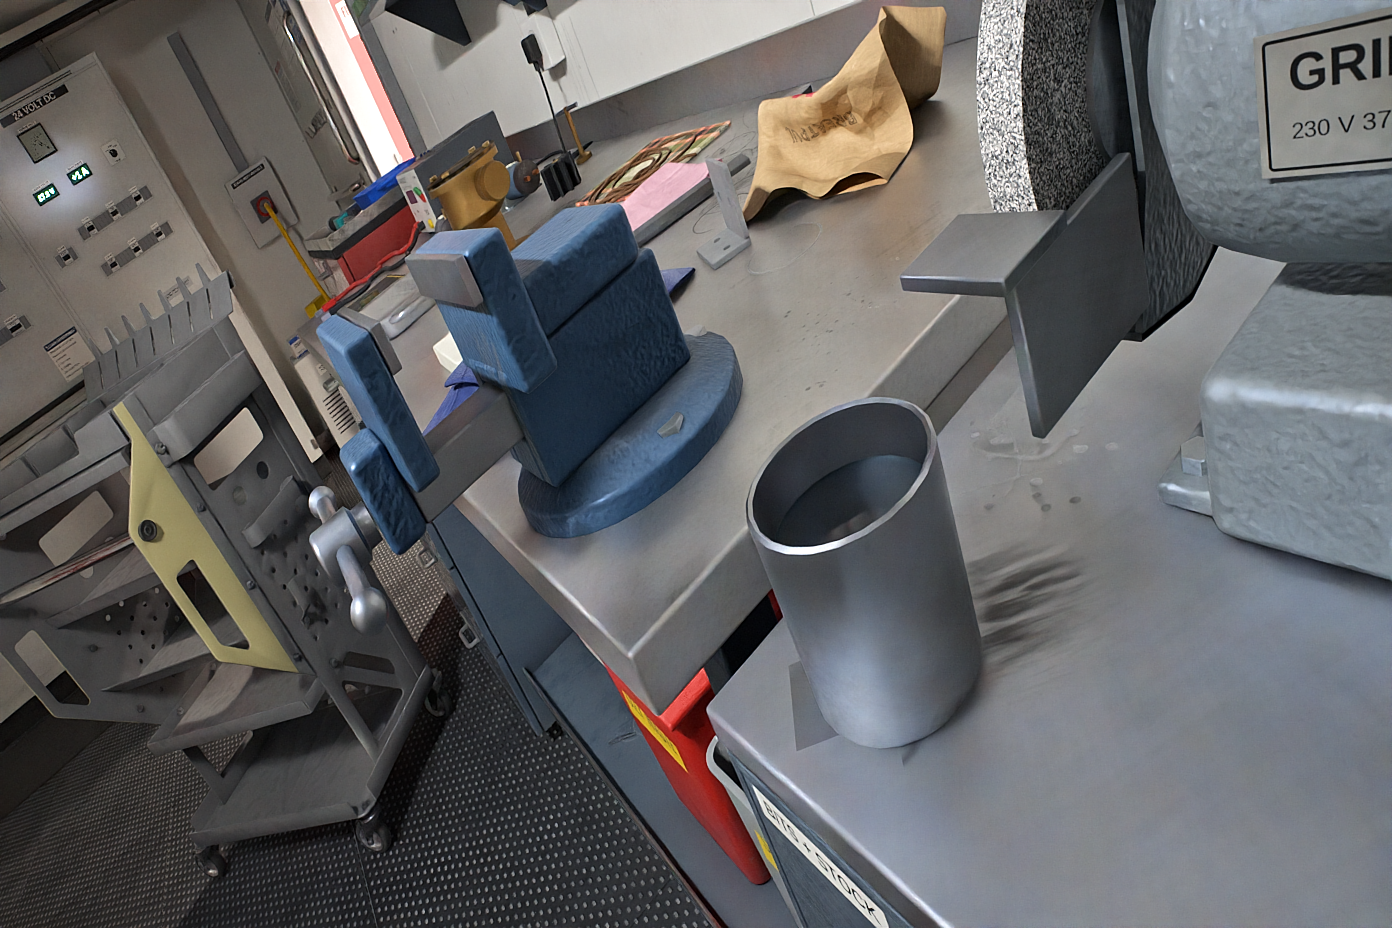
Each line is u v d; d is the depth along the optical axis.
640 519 0.470
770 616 0.456
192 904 2.222
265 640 1.761
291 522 1.889
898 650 0.303
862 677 0.311
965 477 0.422
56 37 4.115
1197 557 0.319
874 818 0.309
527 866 1.702
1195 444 0.337
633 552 0.448
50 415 3.916
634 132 1.495
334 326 0.459
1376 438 0.253
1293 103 0.236
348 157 3.603
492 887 1.709
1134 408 0.396
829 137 0.745
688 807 1.314
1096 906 0.249
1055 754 0.290
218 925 2.093
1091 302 0.316
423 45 2.294
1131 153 0.332
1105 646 0.311
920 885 0.281
